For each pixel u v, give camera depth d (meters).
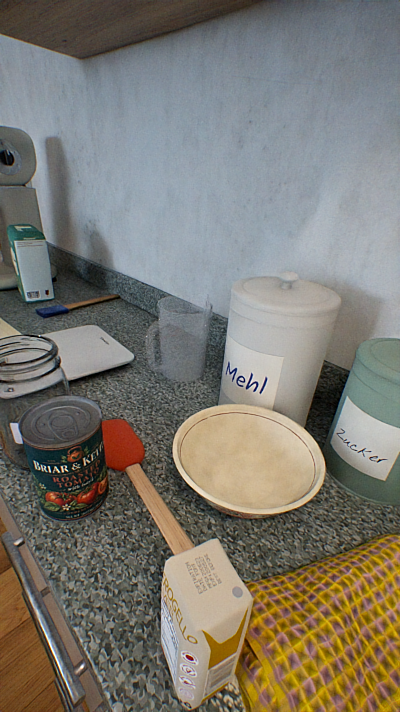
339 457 0.367
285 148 0.453
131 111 0.644
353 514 0.344
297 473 0.350
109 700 0.216
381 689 0.211
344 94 0.387
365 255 0.422
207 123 0.530
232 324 0.398
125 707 0.213
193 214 0.611
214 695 0.220
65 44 0.623
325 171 0.425
